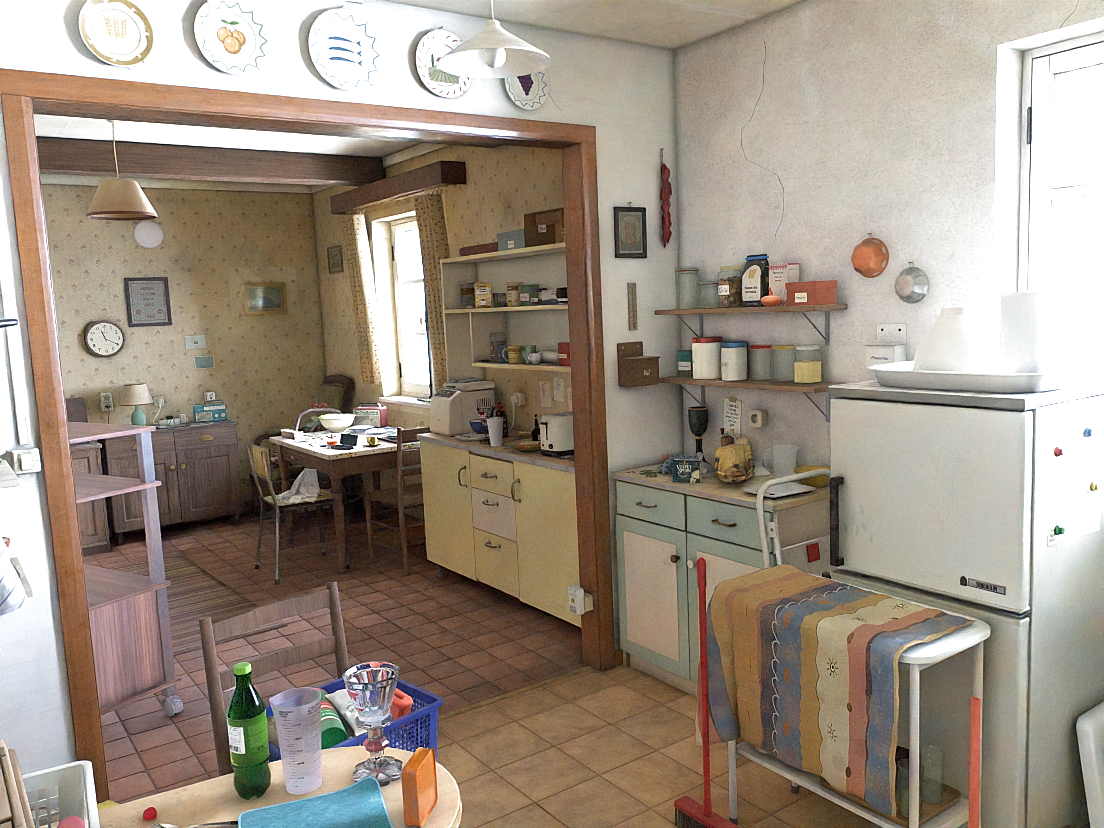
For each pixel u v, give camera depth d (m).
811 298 3.229
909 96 2.980
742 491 3.310
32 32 2.492
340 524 5.428
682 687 3.632
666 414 3.975
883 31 3.032
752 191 3.570
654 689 3.660
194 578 5.495
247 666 1.496
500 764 3.116
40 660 2.618
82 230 6.411
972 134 2.820
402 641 4.315
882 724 2.153
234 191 6.997
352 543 6.189
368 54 3.046
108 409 6.512
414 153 5.799
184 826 1.442
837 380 3.335
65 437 2.602
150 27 2.642
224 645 4.366
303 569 5.609
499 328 5.105
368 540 5.664
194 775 3.133
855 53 3.128
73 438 3.226
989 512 2.288
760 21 3.448
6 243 2.493
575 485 3.991
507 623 4.496
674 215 3.916
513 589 4.525
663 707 3.495
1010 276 2.867
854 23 3.118
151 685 3.540
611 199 3.709
